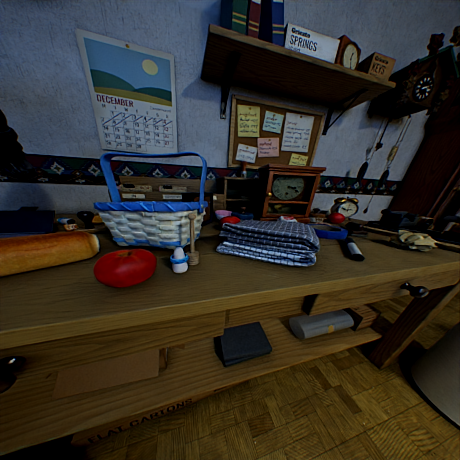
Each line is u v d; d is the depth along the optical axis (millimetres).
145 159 632
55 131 532
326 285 222
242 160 716
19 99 482
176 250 216
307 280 221
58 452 416
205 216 525
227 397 538
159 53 513
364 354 699
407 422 495
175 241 276
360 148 862
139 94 542
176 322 203
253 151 714
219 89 596
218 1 500
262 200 545
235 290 193
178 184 684
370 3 601
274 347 566
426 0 643
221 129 654
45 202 609
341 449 438
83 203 642
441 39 566
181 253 219
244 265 258
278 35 438
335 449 437
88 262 249
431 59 626
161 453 420
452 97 805
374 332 643
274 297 203
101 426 424
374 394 561
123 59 498
